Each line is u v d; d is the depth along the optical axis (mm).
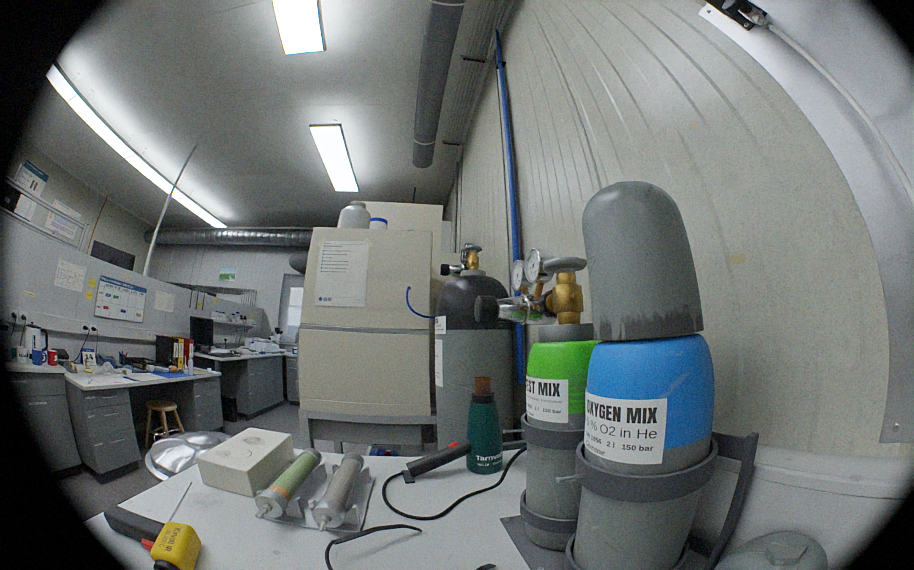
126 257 1277
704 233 279
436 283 1574
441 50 1295
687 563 123
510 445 623
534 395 295
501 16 1190
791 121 140
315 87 1631
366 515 287
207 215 3053
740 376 210
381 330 1004
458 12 1032
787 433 133
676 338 167
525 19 876
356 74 1592
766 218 195
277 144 2228
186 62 864
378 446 2041
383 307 1030
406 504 340
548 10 647
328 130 1944
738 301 229
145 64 615
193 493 175
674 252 181
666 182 337
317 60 1368
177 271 3513
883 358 63
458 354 725
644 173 380
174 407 1153
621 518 130
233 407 2085
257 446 358
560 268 353
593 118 503
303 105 1798
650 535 113
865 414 63
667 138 322
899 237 57
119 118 892
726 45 175
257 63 1206
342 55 1380
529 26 834
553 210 698
